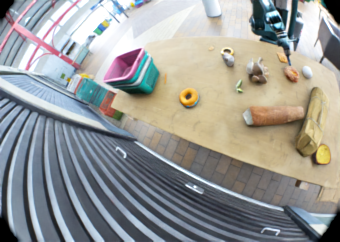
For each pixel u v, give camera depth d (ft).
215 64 1.781
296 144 0.831
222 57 1.635
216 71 1.734
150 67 1.992
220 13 5.345
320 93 0.565
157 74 2.327
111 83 2.001
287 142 0.935
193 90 1.699
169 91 2.048
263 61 1.362
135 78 1.755
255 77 1.231
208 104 1.639
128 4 28.951
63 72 19.696
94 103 6.023
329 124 0.488
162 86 2.166
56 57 16.539
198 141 1.545
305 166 0.666
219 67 1.728
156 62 2.508
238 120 1.368
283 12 0.844
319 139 0.512
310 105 0.730
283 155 0.922
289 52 0.858
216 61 1.789
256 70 1.204
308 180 0.557
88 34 27.487
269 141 1.082
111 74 2.217
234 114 1.417
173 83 2.065
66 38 16.511
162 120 1.924
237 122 1.368
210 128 1.522
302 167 0.694
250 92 1.378
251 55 1.494
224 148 1.353
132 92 2.401
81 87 6.328
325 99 0.493
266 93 1.249
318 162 0.502
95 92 5.855
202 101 1.698
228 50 1.737
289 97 1.037
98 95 6.039
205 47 1.999
